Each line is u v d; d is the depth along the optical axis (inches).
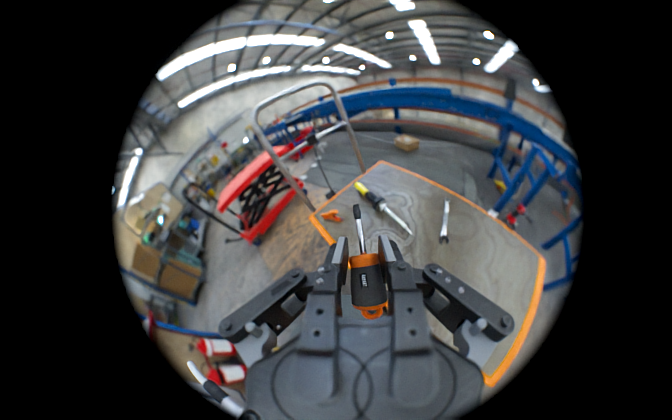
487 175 34.30
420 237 12.80
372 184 20.10
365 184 20.54
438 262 10.51
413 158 54.16
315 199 54.86
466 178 38.37
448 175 41.93
